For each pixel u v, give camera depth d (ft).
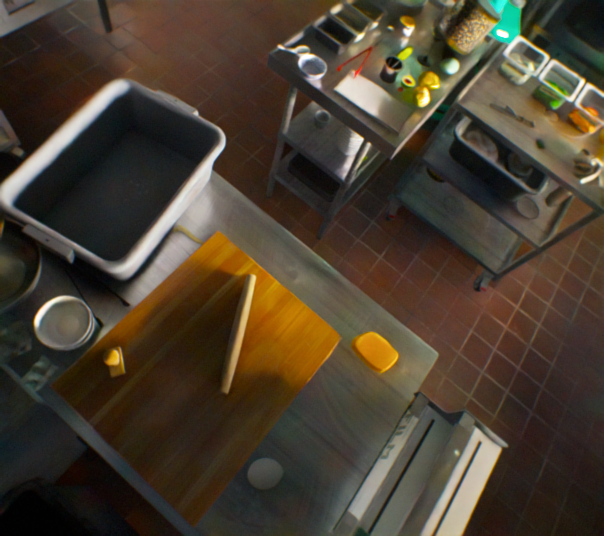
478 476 2.876
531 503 6.417
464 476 2.857
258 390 3.271
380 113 5.162
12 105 7.506
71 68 8.067
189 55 8.751
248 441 3.113
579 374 7.470
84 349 3.283
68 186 3.709
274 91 8.779
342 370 3.597
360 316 3.825
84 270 3.471
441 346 7.185
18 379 3.226
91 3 8.841
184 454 3.000
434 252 7.921
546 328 7.716
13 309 3.301
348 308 3.834
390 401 3.567
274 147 8.198
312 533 3.071
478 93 5.653
